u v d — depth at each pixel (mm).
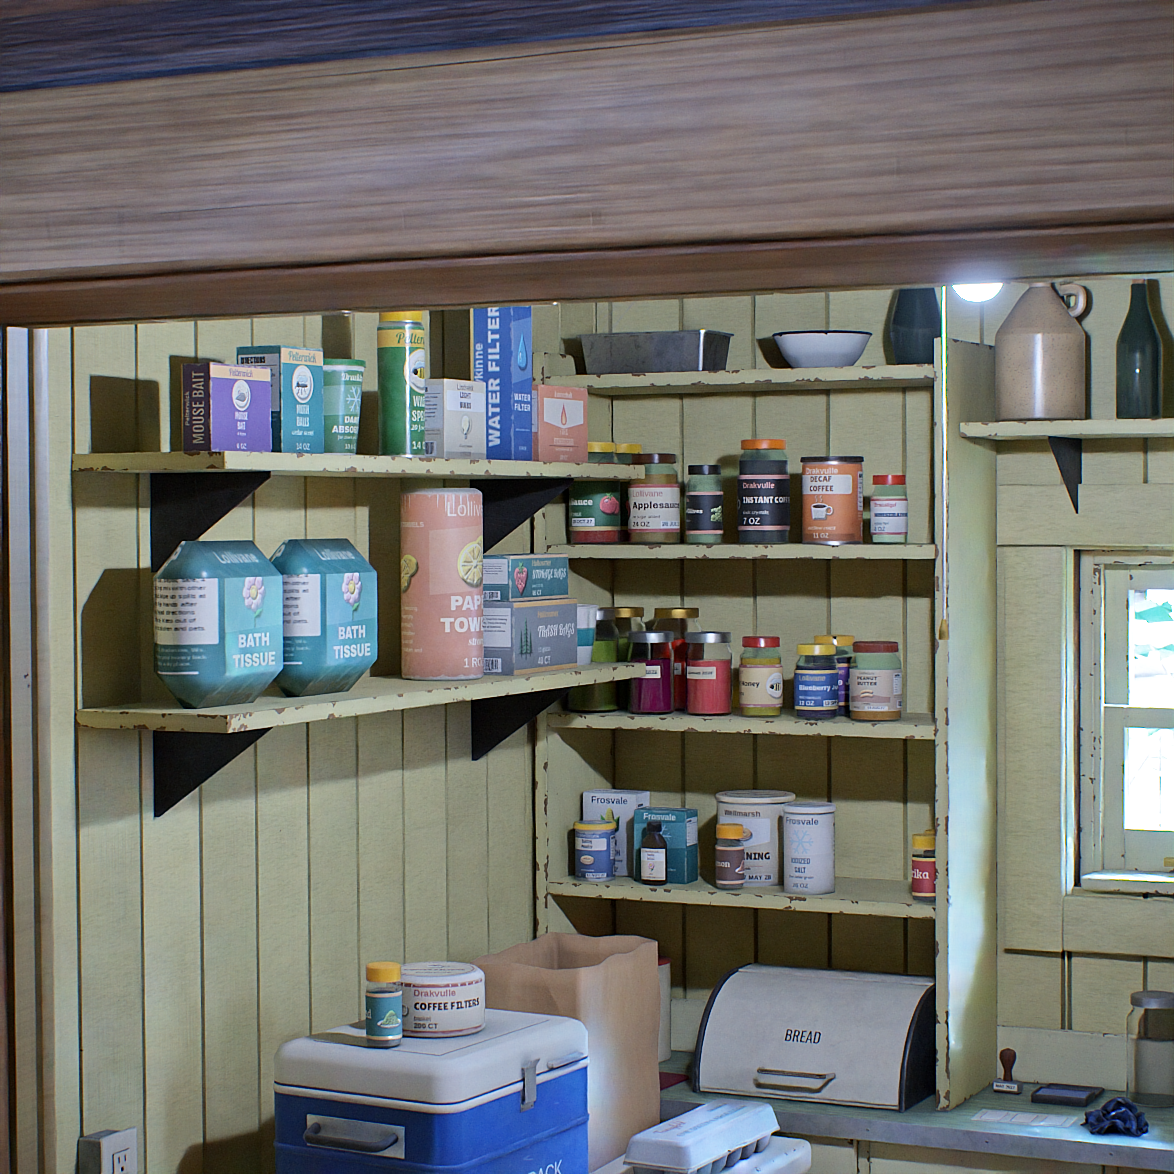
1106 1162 3867
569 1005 3765
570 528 4402
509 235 1256
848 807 4430
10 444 1664
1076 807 4305
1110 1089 4226
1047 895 4258
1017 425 4055
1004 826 4310
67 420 3280
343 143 1295
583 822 4405
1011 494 4268
